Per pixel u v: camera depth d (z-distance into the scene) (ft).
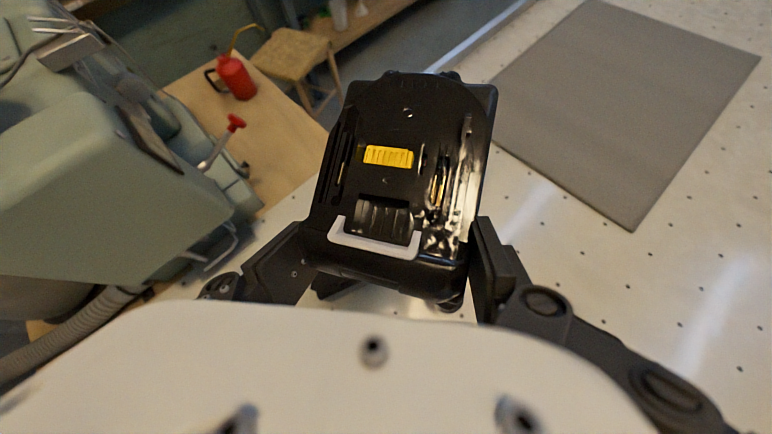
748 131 1.487
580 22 1.986
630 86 1.675
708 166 1.414
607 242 1.284
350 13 5.633
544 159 1.494
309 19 5.660
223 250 1.332
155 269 1.018
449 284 0.257
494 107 0.329
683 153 1.439
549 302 0.185
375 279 0.294
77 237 0.733
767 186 1.340
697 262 1.212
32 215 0.627
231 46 1.650
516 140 1.566
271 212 1.509
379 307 1.239
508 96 1.722
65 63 0.760
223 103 1.944
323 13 5.680
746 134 1.479
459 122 0.321
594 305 1.170
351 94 0.384
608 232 1.304
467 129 0.278
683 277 1.189
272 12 5.468
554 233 1.324
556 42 1.911
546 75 1.777
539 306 0.183
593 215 1.348
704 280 1.177
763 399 0.987
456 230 0.264
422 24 6.446
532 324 0.165
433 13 6.607
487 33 1.939
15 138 0.634
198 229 1.034
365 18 5.507
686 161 1.437
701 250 1.233
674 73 1.693
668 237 1.271
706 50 1.757
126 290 1.250
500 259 0.221
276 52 3.763
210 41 5.049
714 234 1.259
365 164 0.303
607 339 0.166
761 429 0.952
